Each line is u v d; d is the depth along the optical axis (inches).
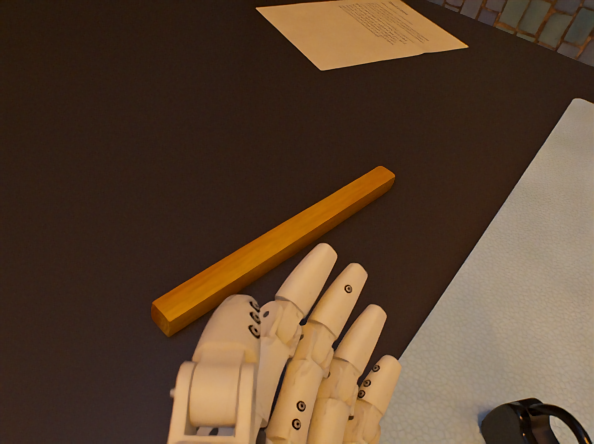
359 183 12.15
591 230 12.67
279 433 5.61
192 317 9.12
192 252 10.48
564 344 9.91
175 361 8.65
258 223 11.38
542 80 19.21
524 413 7.31
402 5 22.91
